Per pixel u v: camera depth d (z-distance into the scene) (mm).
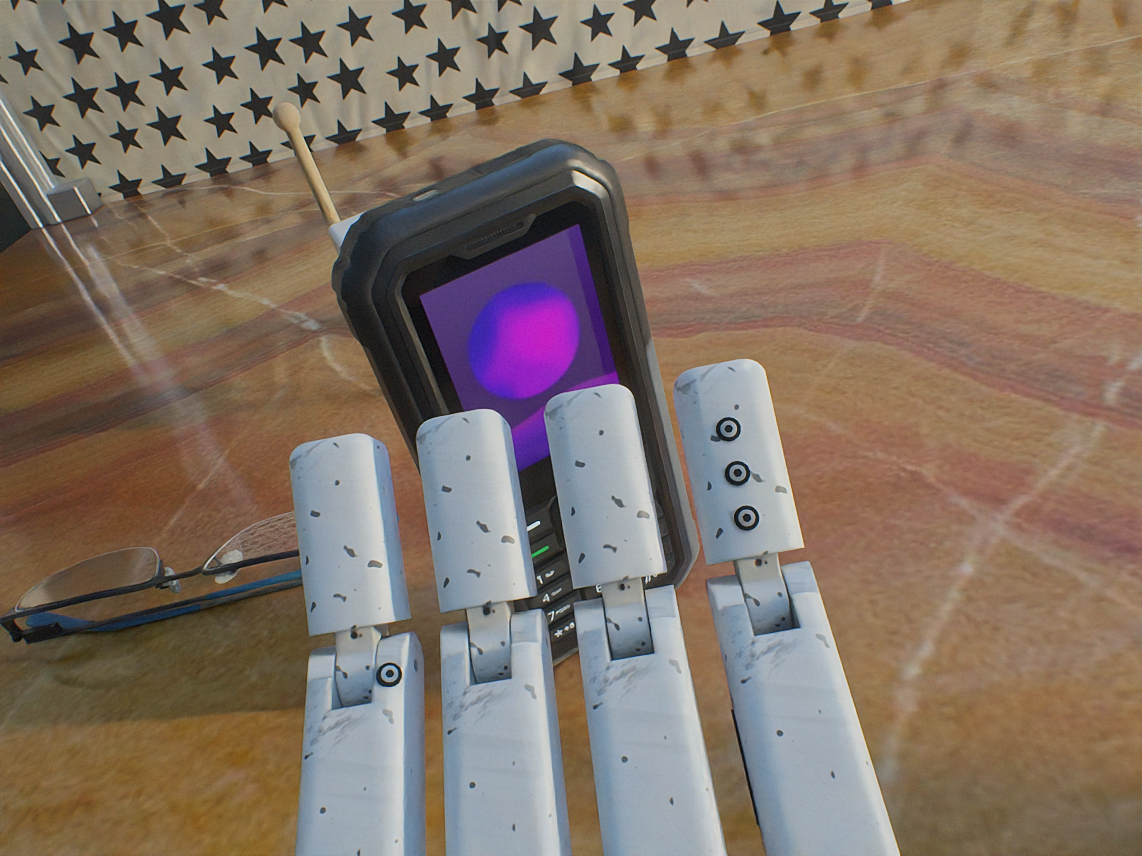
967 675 204
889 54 604
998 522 240
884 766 191
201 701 257
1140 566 217
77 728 260
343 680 124
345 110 754
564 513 126
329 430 368
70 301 593
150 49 724
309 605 126
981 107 486
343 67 734
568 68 736
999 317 318
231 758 237
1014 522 238
